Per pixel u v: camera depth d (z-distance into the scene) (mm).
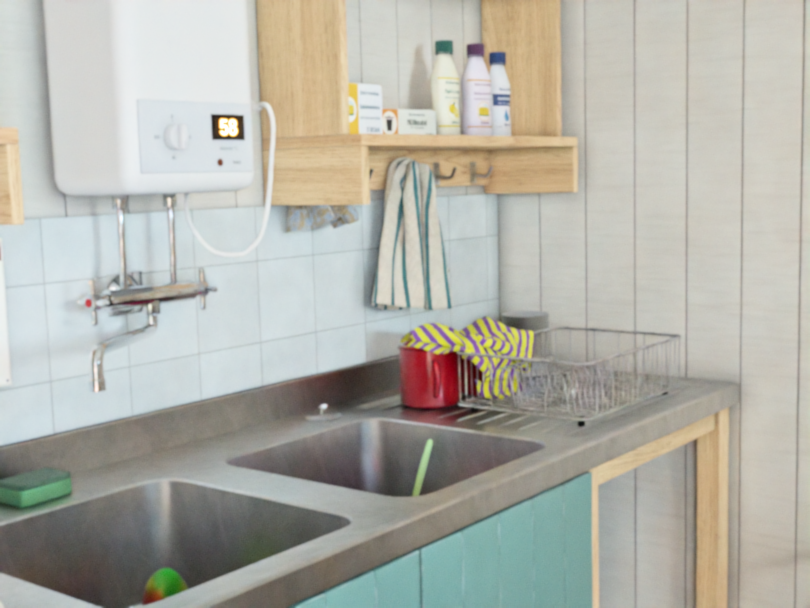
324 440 2027
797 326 2272
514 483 1681
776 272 2286
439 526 1536
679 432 2206
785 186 2256
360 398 2302
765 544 2366
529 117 2542
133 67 1589
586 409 2066
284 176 2038
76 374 1768
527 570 1728
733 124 2307
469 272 2599
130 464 1817
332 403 2239
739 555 2405
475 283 2621
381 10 2314
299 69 1987
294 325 2150
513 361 2275
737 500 2393
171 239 1818
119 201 1729
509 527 1681
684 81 2361
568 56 2521
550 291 2618
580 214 2547
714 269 2367
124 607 1680
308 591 1333
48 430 1733
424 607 1522
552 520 1780
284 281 2122
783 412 2310
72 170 1671
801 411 2287
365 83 2287
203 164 1695
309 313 2181
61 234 1732
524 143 2322
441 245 2301
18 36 1665
